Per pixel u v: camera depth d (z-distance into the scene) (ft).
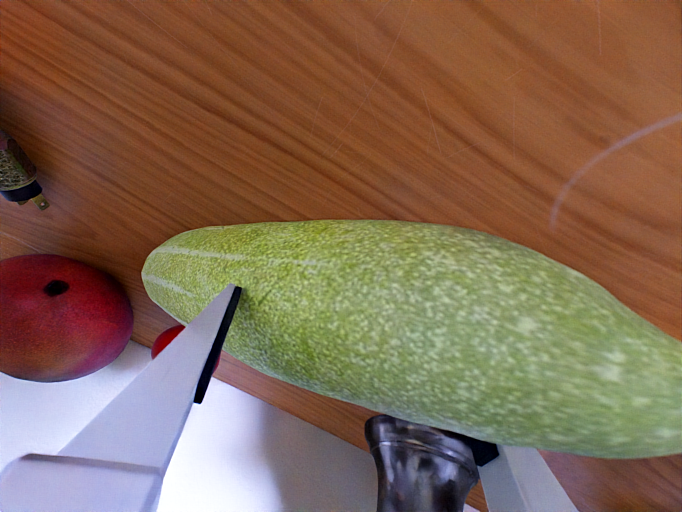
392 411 0.267
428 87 0.430
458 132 0.458
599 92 0.392
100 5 0.477
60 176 0.751
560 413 0.189
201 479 1.226
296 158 0.554
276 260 0.333
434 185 0.521
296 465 1.374
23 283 0.808
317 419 1.396
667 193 0.448
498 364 0.199
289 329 0.299
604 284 0.565
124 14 0.475
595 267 0.548
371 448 1.208
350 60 0.433
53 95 0.604
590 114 0.408
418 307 0.228
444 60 0.406
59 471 0.190
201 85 0.512
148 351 1.355
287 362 0.316
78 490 0.187
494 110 0.429
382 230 0.290
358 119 0.482
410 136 0.478
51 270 0.845
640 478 0.963
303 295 0.291
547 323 0.195
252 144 0.559
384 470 1.127
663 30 0.350
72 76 0.566
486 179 0.493
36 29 0.529
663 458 0.866
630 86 0.383
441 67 0.412
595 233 0.508
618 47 0.364
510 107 0.422
